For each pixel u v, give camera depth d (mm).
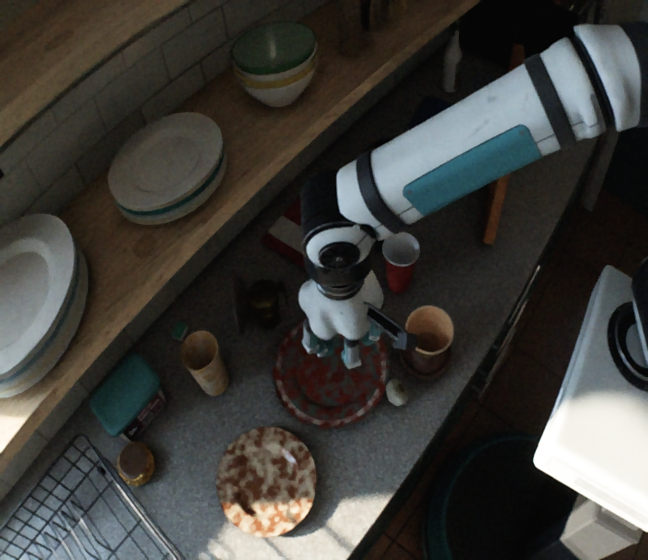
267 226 1215
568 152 1292
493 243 1136
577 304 2073
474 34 1518
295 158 1260
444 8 1007
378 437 919
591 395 608
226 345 1049
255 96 791
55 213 749
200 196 692
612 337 649
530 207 1188
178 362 1035
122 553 818
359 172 426
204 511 862
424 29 953
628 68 291
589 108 316
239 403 977
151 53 762
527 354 1972
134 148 738
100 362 999
